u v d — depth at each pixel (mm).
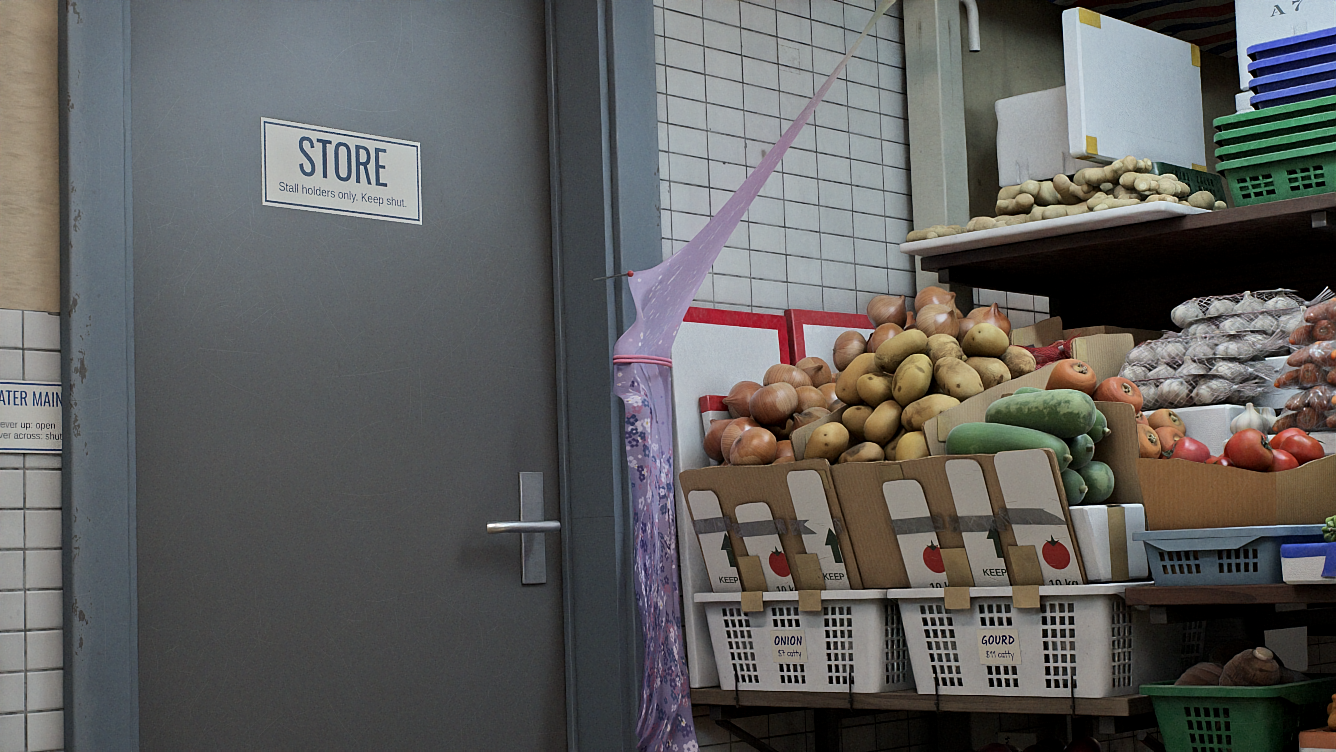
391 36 3163
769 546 3151
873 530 3018
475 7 3298
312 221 3019
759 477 3122
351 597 3010
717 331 3465
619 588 3254
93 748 2533
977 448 2851
